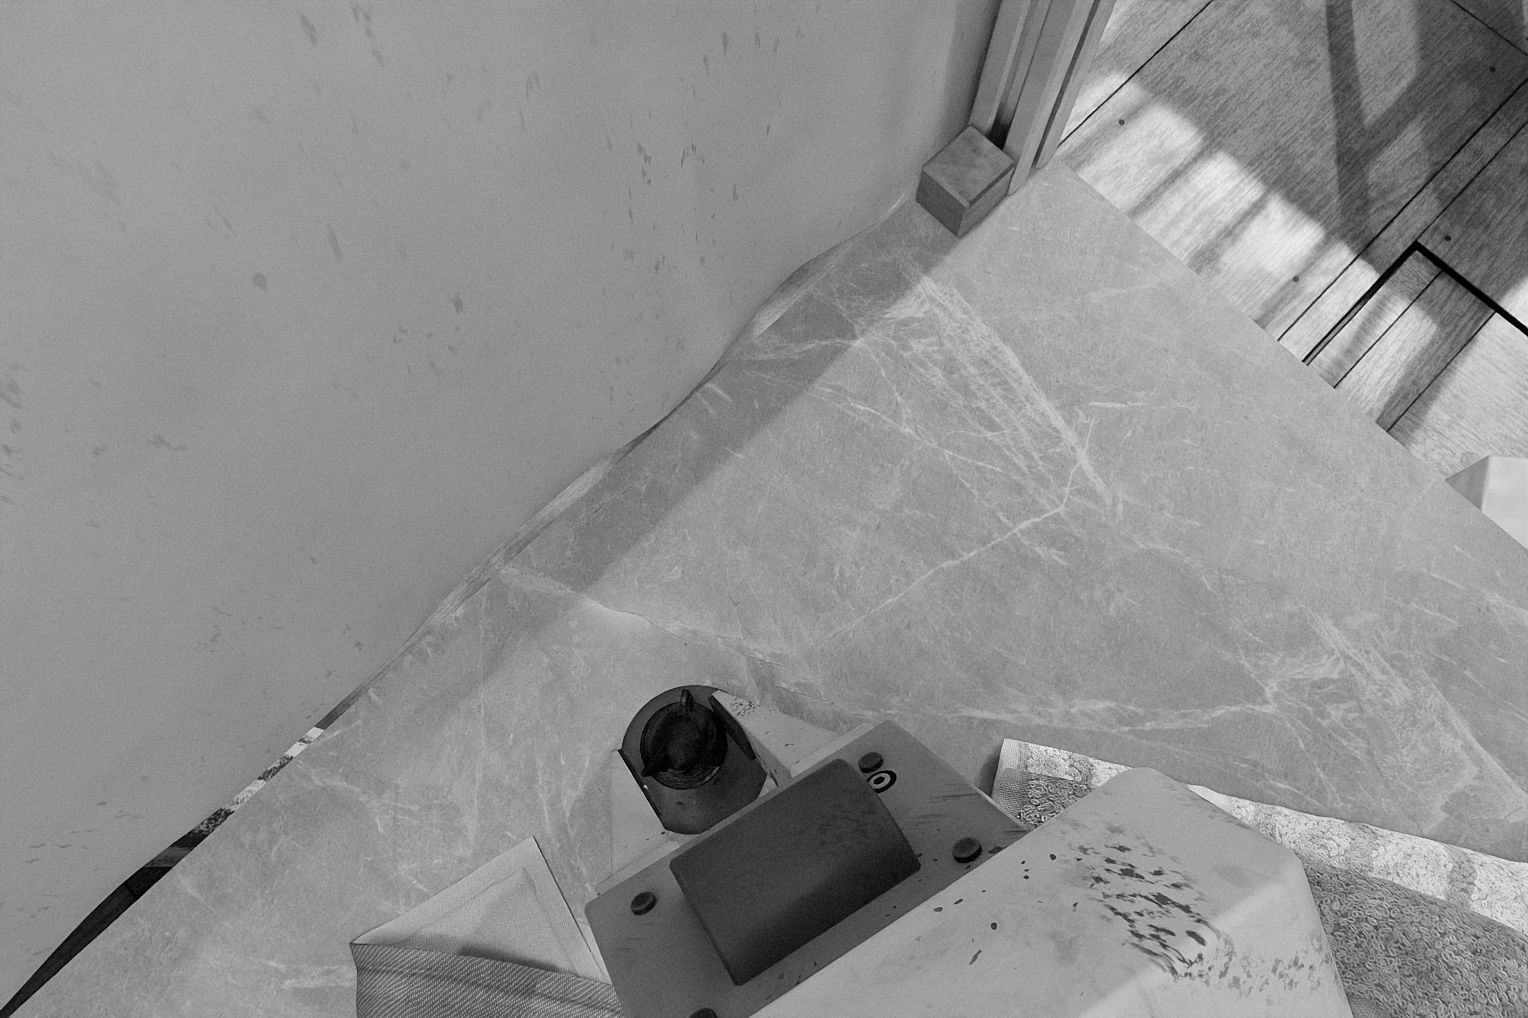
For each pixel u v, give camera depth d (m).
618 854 0.323
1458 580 0.469
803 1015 0.163
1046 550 0.472
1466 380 1.273
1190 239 1.318
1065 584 0.469
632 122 0.306
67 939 1.115
